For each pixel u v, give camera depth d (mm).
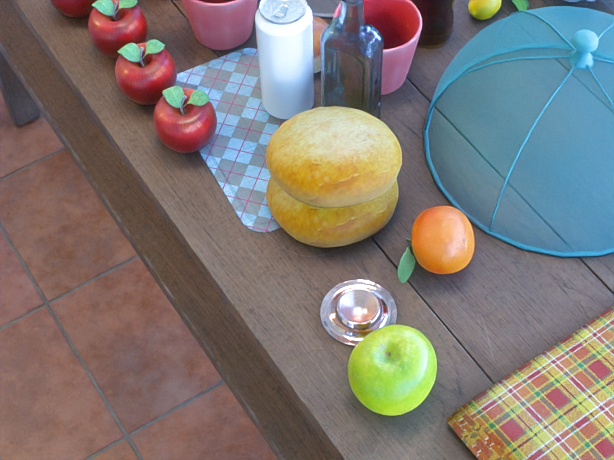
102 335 2076
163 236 1653
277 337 1206
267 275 1252
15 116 2352
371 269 1253
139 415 1980
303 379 1176
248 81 1419
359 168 1199
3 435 1963
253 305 1230
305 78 1325
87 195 2266
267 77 1322
